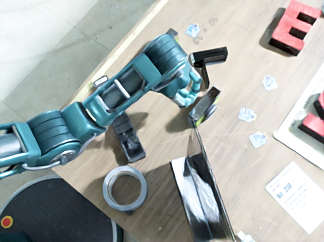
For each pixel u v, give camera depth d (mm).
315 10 994
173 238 836
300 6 1001
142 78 598
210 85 972
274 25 1029
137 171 852
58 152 594
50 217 1402
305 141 898
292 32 1003
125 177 893
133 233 845
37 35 2003
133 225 851
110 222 1385
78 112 618
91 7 2053
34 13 2058
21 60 1950
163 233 842
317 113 923
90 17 2029
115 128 917
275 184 864
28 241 1357
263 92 957
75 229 1382
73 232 1377
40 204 1422
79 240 1367
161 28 1044
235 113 939
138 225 851
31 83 1897
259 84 965
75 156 617
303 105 932
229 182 876
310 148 891
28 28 2023
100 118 615
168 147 915
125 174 888
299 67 978
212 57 968
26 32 2014
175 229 843
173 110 951
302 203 850
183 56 582
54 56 1949
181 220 850
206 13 1055
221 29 1033
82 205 1413
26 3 2086
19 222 1402
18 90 1886
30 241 1367
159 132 931
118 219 858
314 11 993
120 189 883
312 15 988
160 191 877
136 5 2043
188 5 1068
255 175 879
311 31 1016
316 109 922
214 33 1029
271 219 841
